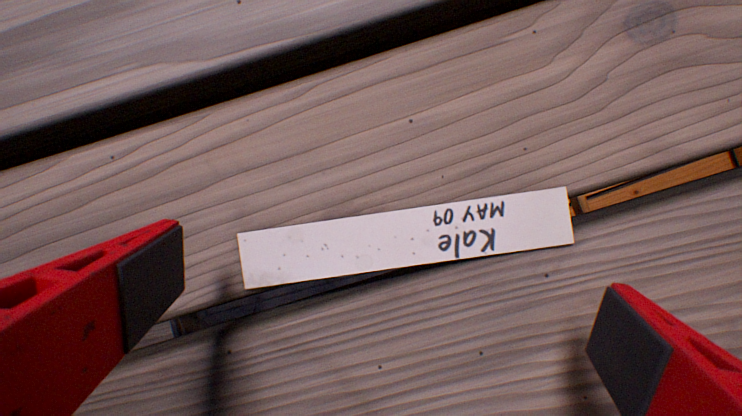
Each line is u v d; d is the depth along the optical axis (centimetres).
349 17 12.8
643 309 8.4
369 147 12.8
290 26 12.8
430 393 12.8
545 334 12.7
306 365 12.9
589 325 12.7
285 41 12.8
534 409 12.7
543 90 12.7
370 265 12.6
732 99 12.6
